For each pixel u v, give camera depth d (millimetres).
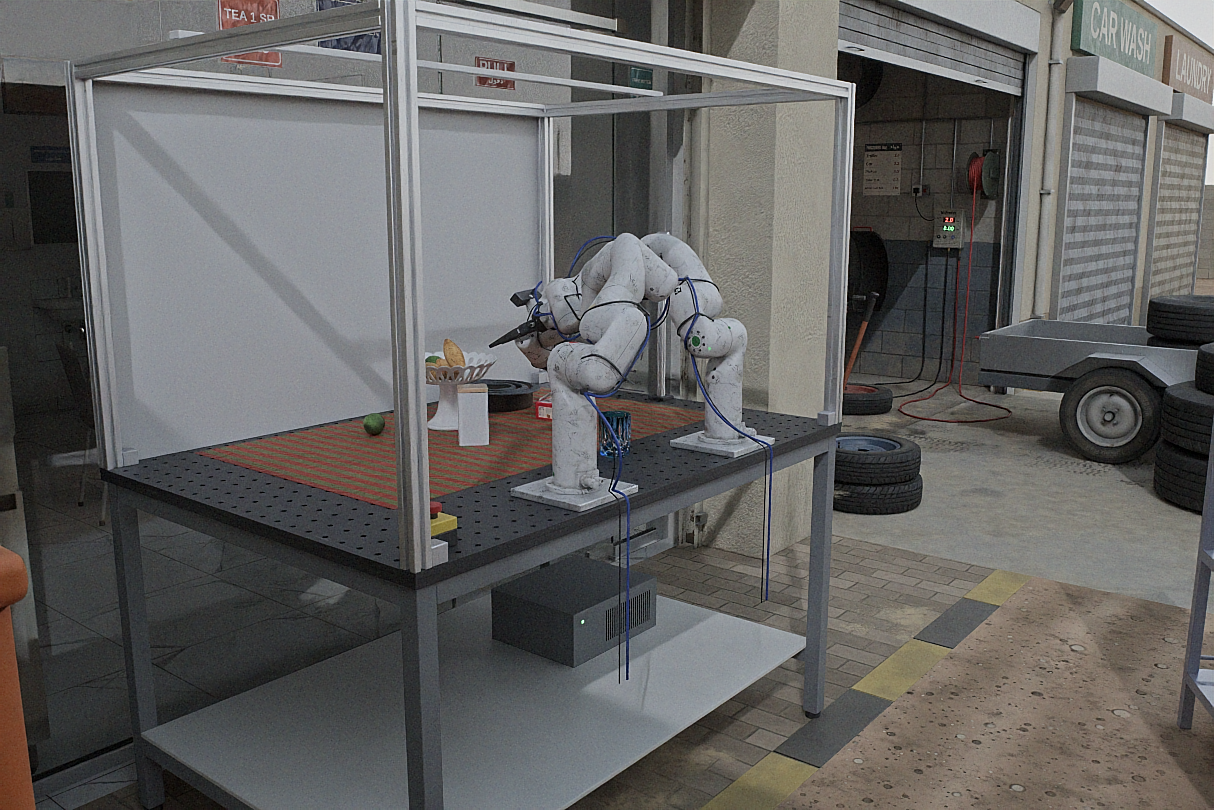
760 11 4178
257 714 2694
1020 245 8220
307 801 2302
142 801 2651
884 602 4074
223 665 3516
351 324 3024
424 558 1805
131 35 7901
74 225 7731
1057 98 8151
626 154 5185
